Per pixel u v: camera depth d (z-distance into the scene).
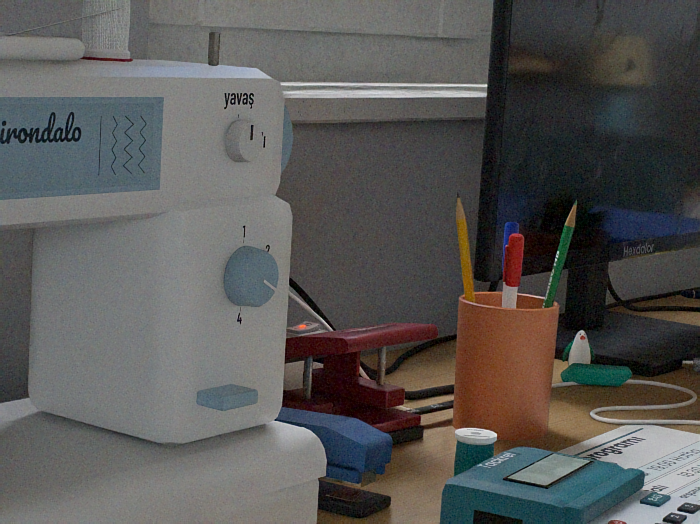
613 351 1.548
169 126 0.834
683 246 1.701
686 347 1.590
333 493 1.044
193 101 0.845
